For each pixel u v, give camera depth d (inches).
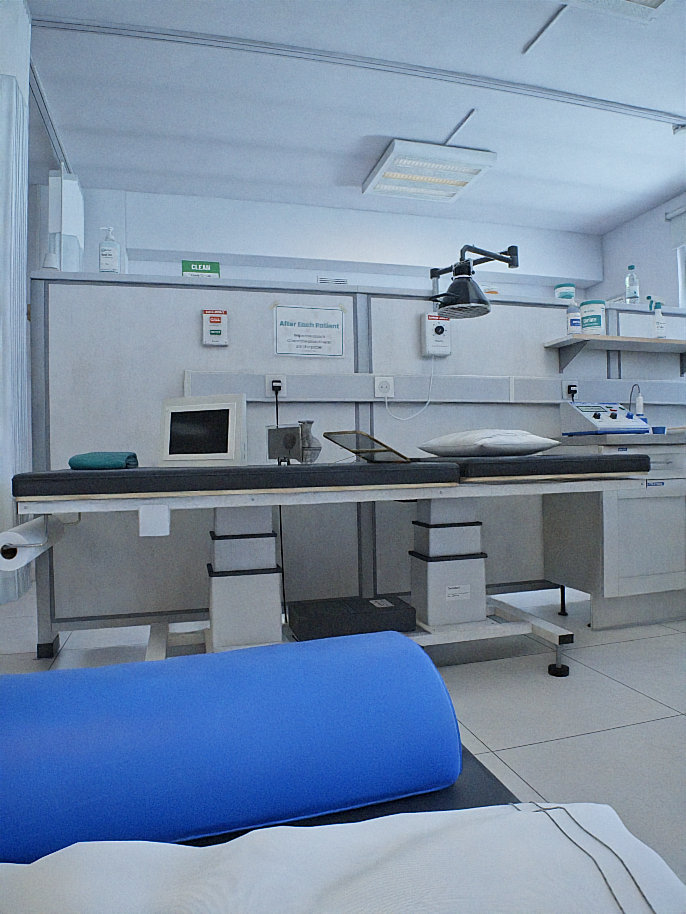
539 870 9.34
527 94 111.22
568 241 185.19
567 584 101.48
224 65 102.26
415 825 11.85
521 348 107.32
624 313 113.30
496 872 9.20
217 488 63.04
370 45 97.94
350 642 21.37
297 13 89.94
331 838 10.71
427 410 102.50
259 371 95.04
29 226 144.48
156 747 16.33
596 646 87.71
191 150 131.73
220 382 91.51
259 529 75.04
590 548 95.53
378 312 100.26
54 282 87.00
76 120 117.40
